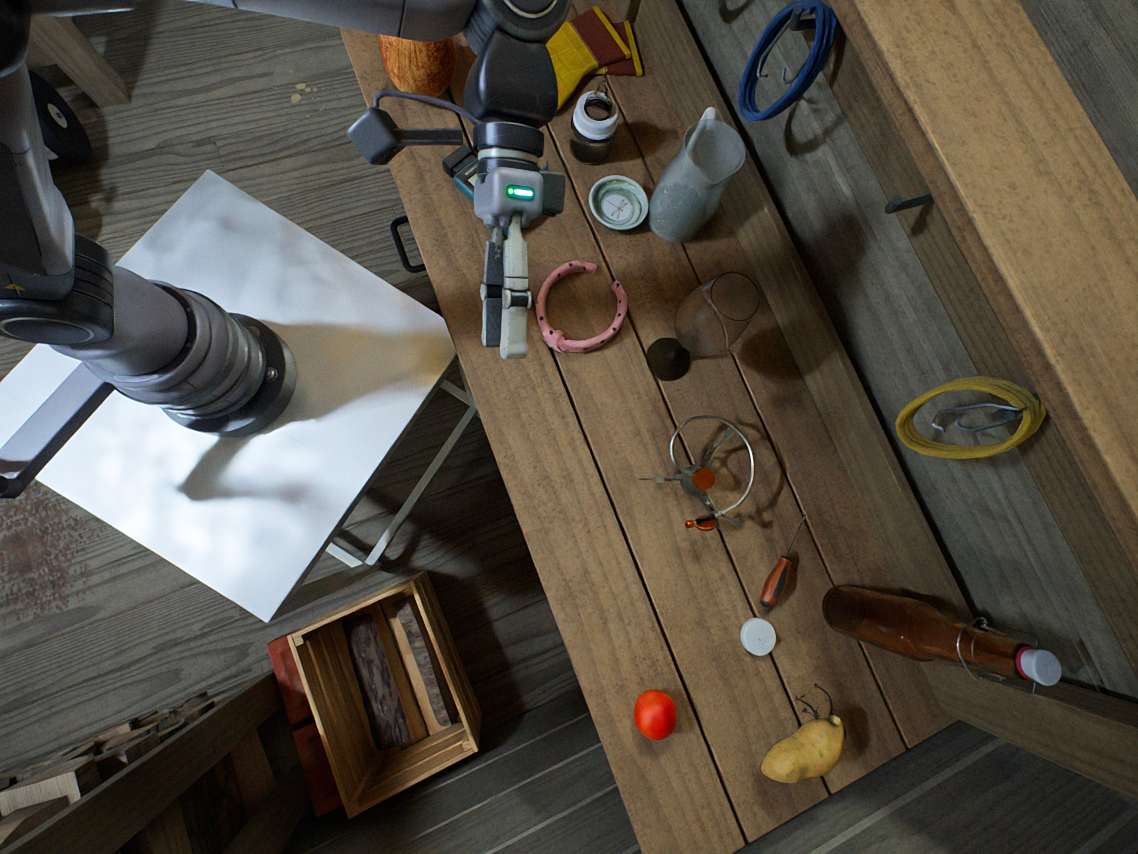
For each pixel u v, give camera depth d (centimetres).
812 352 72.8
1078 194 35.9
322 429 81.9
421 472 150.0
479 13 27.2
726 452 73.0
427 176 75.2
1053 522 53.6
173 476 77.5
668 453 71.8
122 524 75.3
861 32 37.3
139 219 153.3
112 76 154.4
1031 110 36.9
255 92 166.6
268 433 80.6
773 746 61.4
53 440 59.2
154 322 56.2
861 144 54.0
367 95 76.5
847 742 67.3
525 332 32.3
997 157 35.6
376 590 142.0
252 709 111.9
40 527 133.9
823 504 73.5
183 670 131.9
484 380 70.3
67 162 153.8
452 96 78.7
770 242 73.1
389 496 147.5
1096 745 50.3
